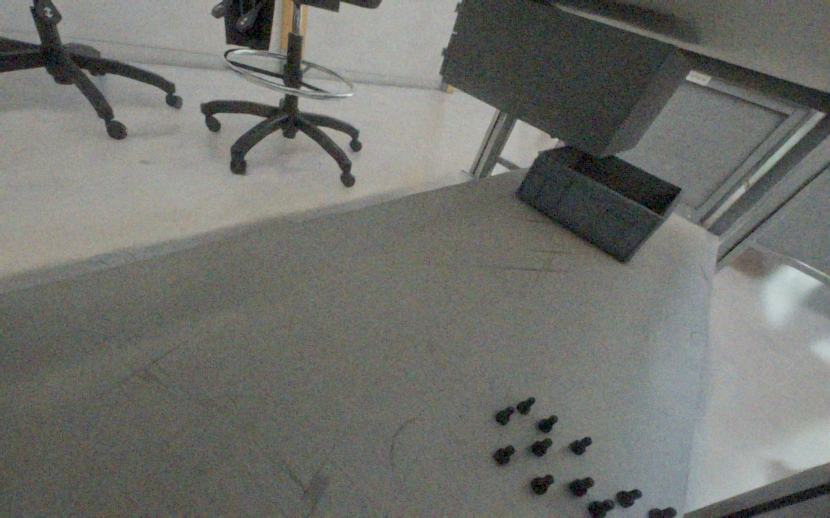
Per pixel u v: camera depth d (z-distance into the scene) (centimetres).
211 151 118.0
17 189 79.6
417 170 157.6
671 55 65.5
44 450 23.1
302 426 28.9
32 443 23.2
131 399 26.8
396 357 37.1
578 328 50.4
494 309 48.3
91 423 24.9
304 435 28.4
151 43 161.9
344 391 32.4
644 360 49.0
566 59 75.3
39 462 22.5
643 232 67.9
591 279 63.0
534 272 59.2
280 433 28.0
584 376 43.1
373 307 41.9
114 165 96.8
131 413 26.1
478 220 68.5
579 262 66.9
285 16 191.5
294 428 28.6
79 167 91.9
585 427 37.1
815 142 89.4
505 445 32.8
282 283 40.7
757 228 107.2
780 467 80.5
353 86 123.5
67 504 21.4
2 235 69.0
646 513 31.6
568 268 63.8
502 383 38.5
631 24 91.6
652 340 53.5
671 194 93.0
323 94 105.9
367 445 29.2
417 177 151.3
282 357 33.3
